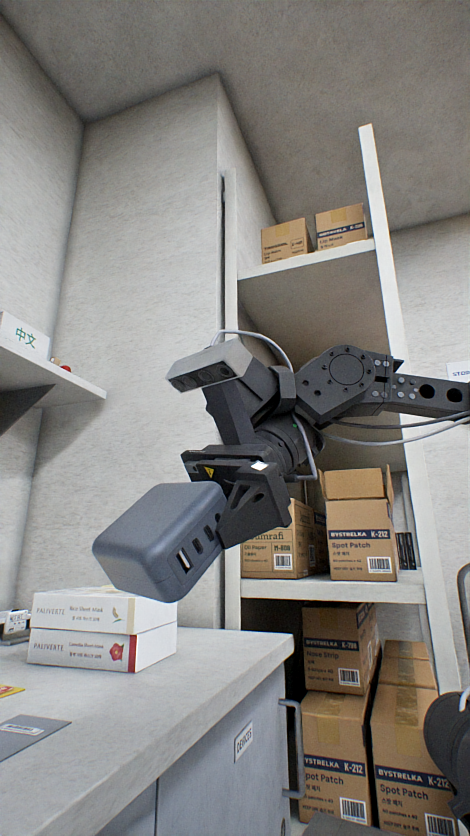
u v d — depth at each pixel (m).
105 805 0.303
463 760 0.314
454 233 2.088
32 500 1.178
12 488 1.137
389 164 1.829
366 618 1.192
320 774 0.835
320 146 1.747
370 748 0.909
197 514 0.307
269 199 2.011
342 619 1.037
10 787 0.294
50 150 1.449
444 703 0.373
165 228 1.324
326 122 1.649
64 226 1.469
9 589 1.090
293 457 0.411
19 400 1.082
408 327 2.023
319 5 1.295
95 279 1.365
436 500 1.755
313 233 2.228
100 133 1.606
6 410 1.087
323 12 1.312
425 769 0.782
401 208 2.065
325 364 0.425
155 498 0.350
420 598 0.814
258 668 0.626
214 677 0.547
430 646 1.591
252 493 0.313
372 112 1.612
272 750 0.697
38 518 1.151
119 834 0.341
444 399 0.434
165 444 1.082
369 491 0.953
